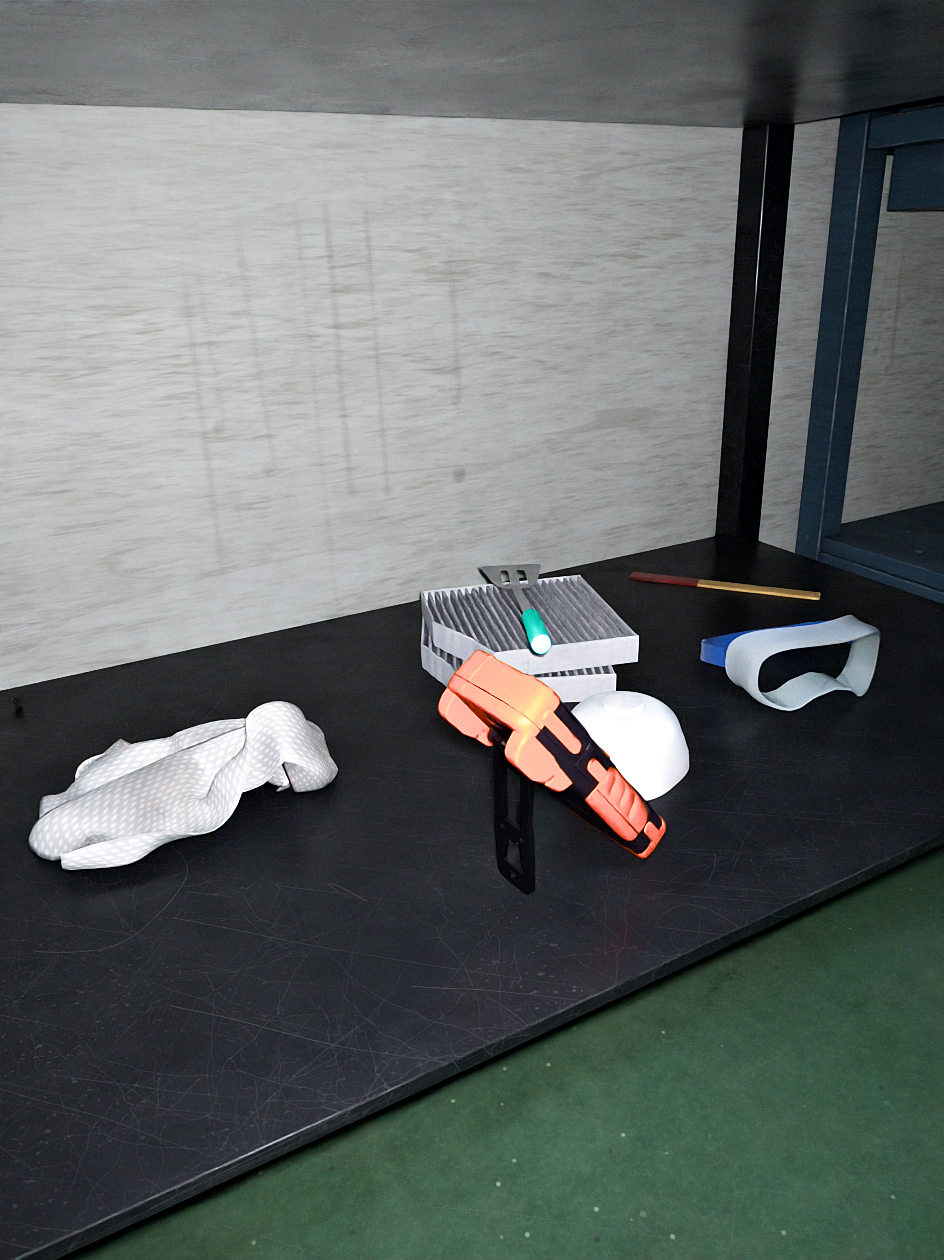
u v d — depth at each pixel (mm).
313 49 666
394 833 689
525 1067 729
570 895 613
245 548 1074
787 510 1491
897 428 1553
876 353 1467
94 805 661
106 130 866
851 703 855
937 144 1169
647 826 624
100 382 939
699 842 663
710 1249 588
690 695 884
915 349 1508
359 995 536
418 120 1002
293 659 1003
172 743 728
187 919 605
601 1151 657
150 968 564
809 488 1430
